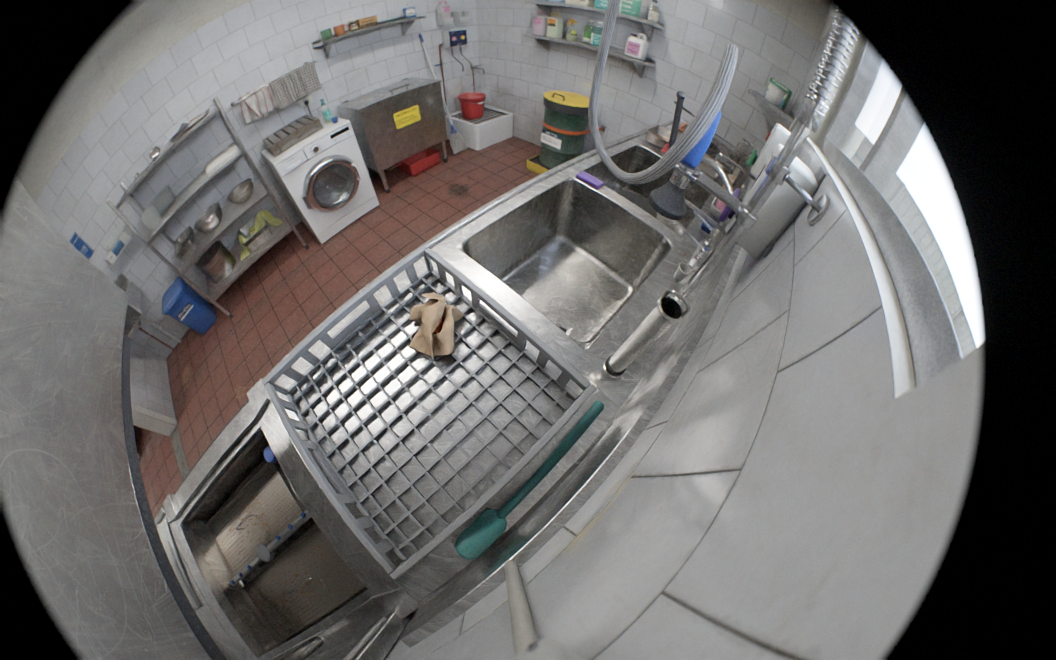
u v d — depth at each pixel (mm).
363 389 625
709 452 199
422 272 741
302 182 1516
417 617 374
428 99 1700
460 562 482
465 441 576
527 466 552
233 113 1011
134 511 110
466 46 1735
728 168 1051
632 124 1630
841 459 58
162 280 1358
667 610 100
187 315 1536
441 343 597
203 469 571
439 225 2036
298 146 1314
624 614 125
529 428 568
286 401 570
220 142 1102
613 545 219
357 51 1257
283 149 1305
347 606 435
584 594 182
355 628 434
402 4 1034
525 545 368
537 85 1886
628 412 519
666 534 166
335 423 582
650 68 1110
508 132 2515
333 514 519
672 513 182
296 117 1426
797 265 203
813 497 65
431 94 1674
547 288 1065
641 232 849
